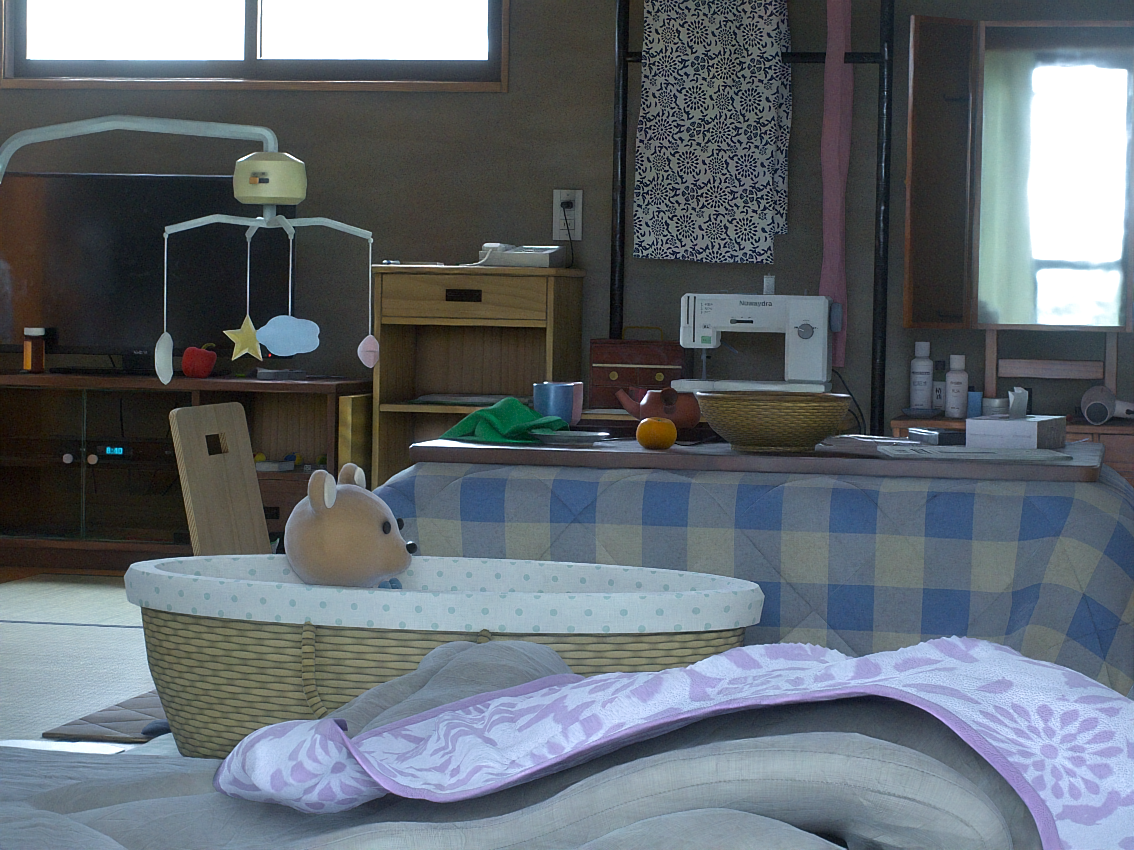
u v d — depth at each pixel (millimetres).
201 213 6860
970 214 6605
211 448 6741
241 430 5064
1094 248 6562
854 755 1813
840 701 2026
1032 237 6588
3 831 2117
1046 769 1840
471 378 6964
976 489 4261
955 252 6591
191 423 4810
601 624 3487
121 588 6351
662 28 6776
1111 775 1829
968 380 6771
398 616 3488
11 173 6889
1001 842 1787
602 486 4352
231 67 7137
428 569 3928
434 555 4378
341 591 3506
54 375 6706
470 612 3476
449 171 6991
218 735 3630
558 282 6622
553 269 6564
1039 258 6587
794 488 4299
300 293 7075
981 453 4441
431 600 3481
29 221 6891
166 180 6863
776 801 1834
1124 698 1912
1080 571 4165
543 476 4384
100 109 7155
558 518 4347
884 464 4329
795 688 1907
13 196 6891
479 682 2529
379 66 7031
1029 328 6595
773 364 6858
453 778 2018
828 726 1988
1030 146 6580
